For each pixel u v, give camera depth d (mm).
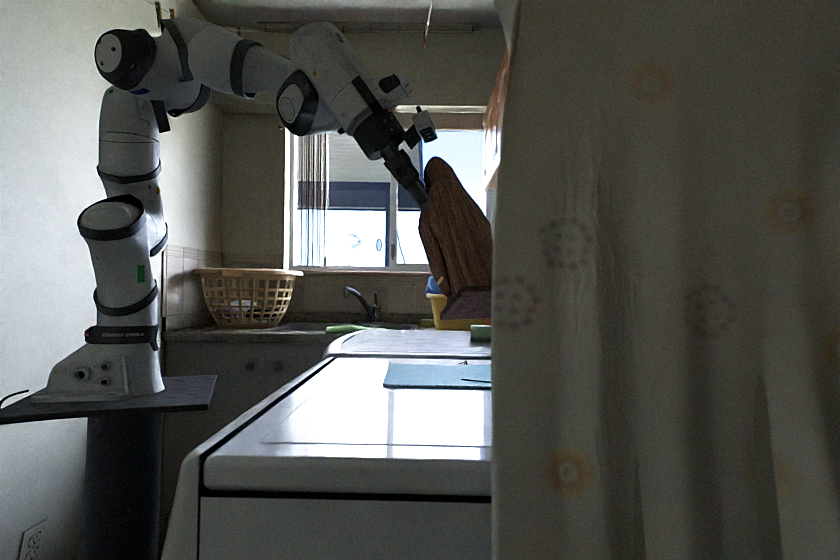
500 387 417
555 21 437
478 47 2693
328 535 484
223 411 2259
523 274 423
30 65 1542
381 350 1243
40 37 1584
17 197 1476
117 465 1048
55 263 1610
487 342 1466
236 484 485
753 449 417
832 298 418
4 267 1436
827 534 394
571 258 426
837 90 431
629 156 431
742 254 424
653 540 413
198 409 999
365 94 811
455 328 2323
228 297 2367
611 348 418
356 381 870
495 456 414
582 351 419
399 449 515
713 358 420
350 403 707
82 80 1734
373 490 484
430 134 843
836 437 406
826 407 406
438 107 2719
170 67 1019
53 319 1605
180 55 963
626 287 425
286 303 2525
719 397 418
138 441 1068
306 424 599
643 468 417
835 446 403
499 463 413
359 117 828
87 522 1053
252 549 486
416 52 2699
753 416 418
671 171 426
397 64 2701
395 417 635
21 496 1533
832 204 424
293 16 2602
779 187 425
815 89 430
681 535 406
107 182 1088
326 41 819
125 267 1043
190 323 2464
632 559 413
